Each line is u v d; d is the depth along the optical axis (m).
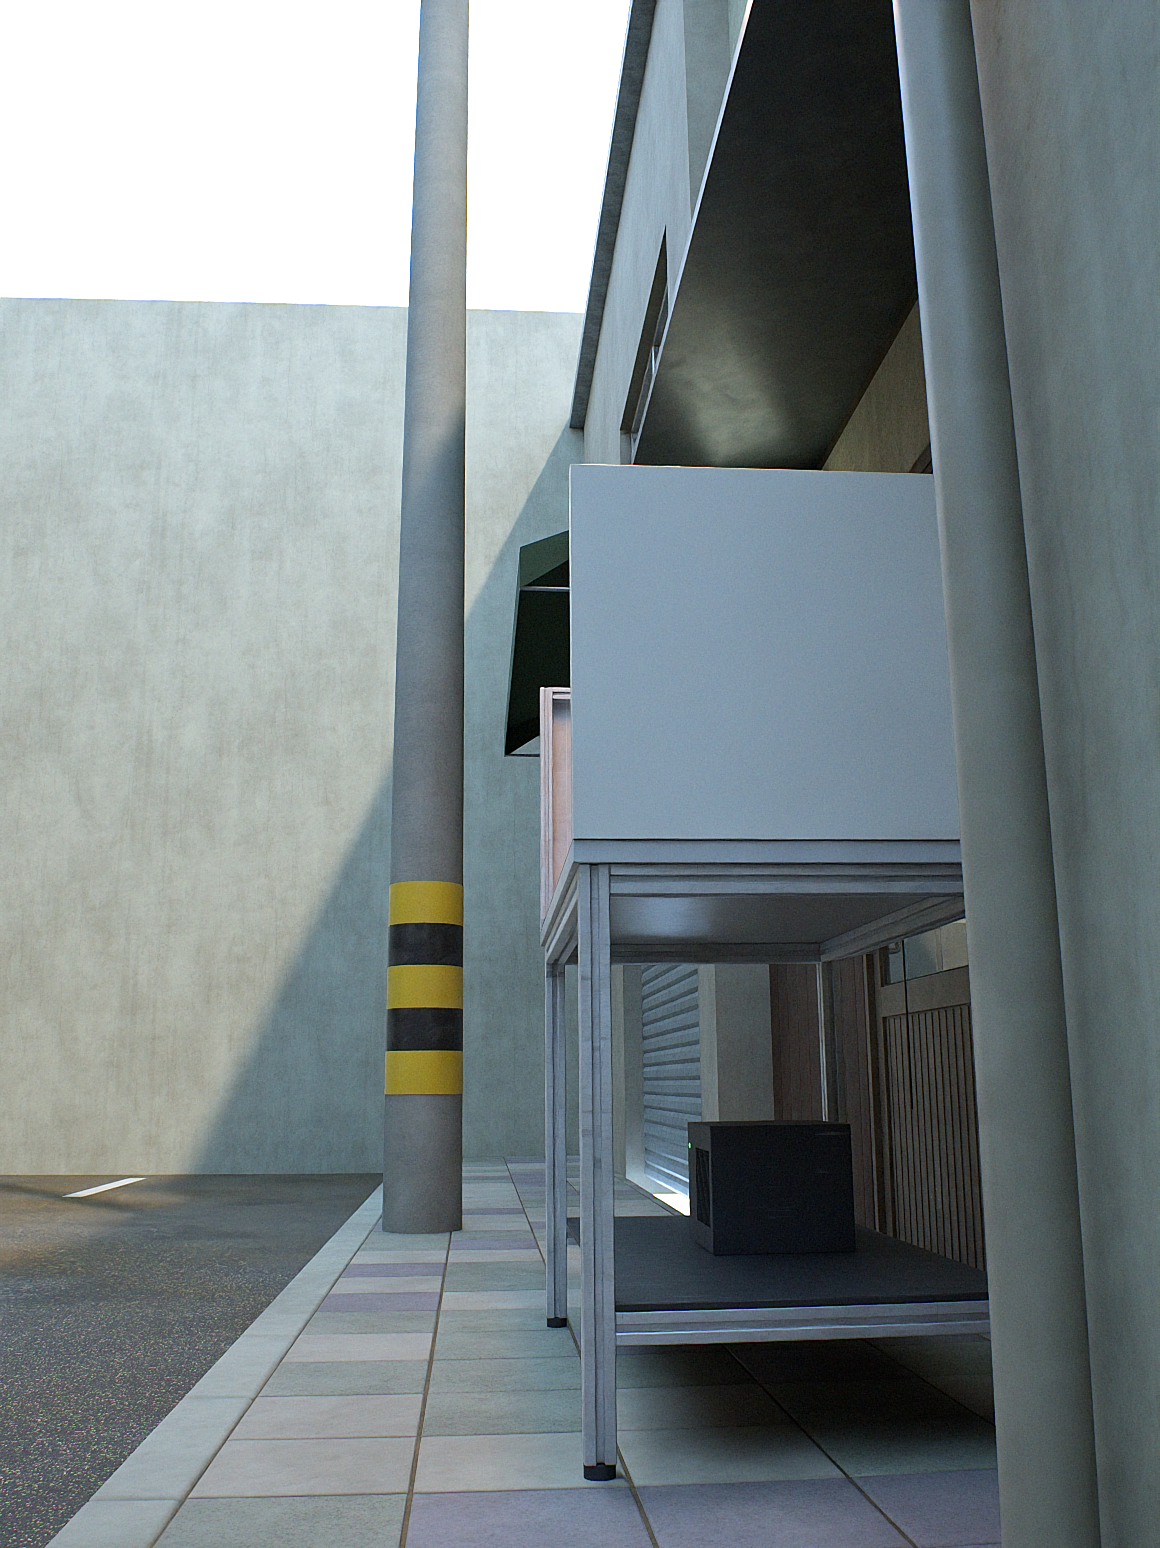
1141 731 0.944
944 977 3.133
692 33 5.783
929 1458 1.896
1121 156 0.968
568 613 6.596
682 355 3.361
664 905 2.490
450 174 5.884
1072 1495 0.924
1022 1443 0.941
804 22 2.290
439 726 5.314
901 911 2.579
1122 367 0.971
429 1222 4.893
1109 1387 0.972
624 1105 7.795
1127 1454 0.941
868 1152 3.639
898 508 2.150
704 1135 2.483
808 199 2.820
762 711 2.058
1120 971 0.971
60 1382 2.910
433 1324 3.037
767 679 2.070
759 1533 1.593
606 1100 1.930
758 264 3.027
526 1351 2.722
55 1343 3.353
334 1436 2.060
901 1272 2.124
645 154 7.146
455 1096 5.063
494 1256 4.227
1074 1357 0.947
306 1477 1.839
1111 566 0.990
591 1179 1.904
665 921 2.740
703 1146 2.493
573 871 2.076
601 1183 1.907
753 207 2.804
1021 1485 0.936
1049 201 1.096
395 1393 2.356
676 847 2.008
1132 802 0.956
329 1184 8.760
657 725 2.041
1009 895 1.018
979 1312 1.904
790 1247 2.384
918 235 1.173
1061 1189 0.972
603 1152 1.914
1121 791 0.973
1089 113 1.020
